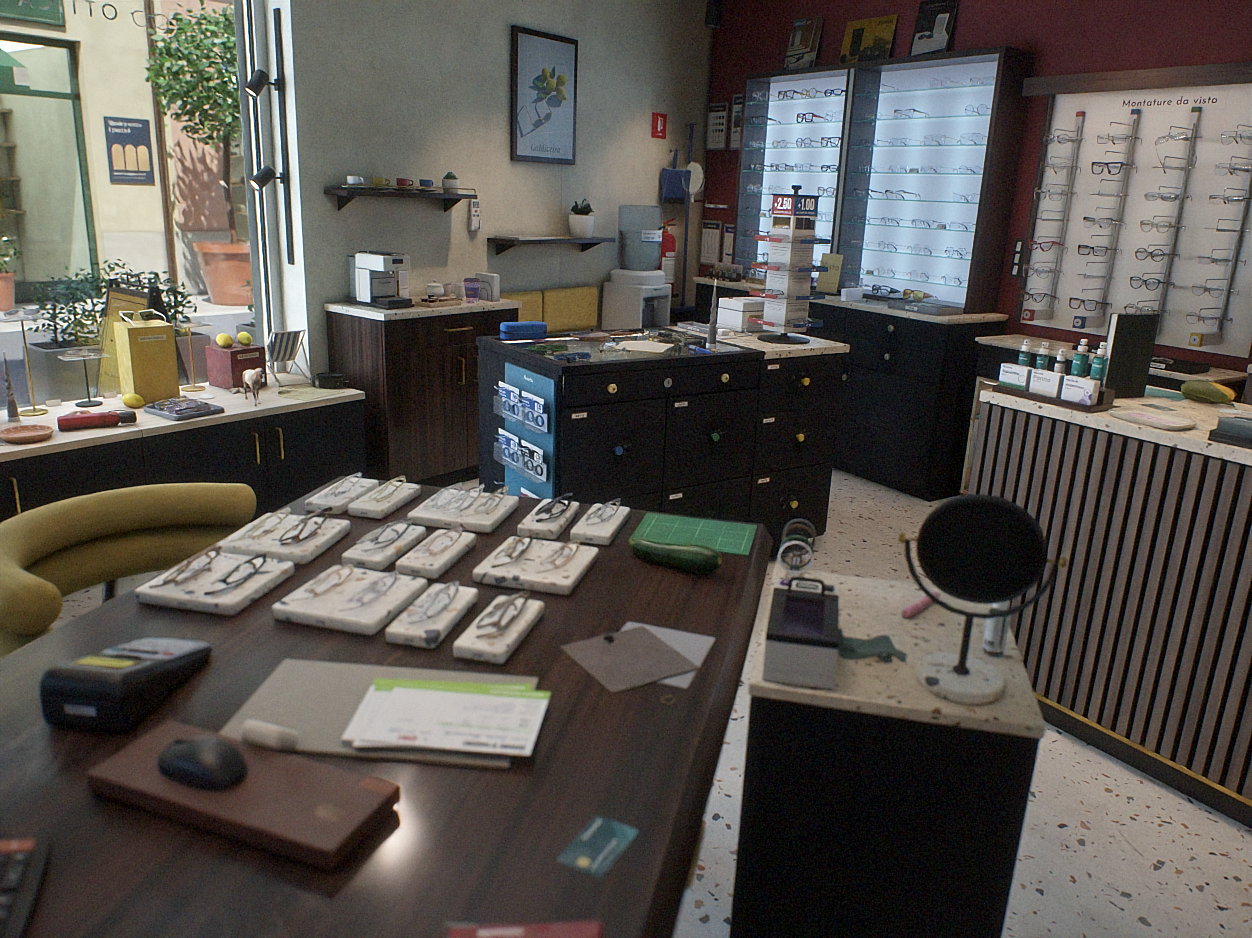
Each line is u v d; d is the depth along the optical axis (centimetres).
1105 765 248.0
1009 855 134.3
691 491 339.7
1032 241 420.4
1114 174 386.1
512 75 478.2
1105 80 378.6
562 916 89.0
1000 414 262.6
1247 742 217.9
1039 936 188.2
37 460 301.3
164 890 89.7
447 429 438.7
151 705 118.3
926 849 137.0
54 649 133.8
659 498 331.9
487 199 484.0
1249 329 366.0
